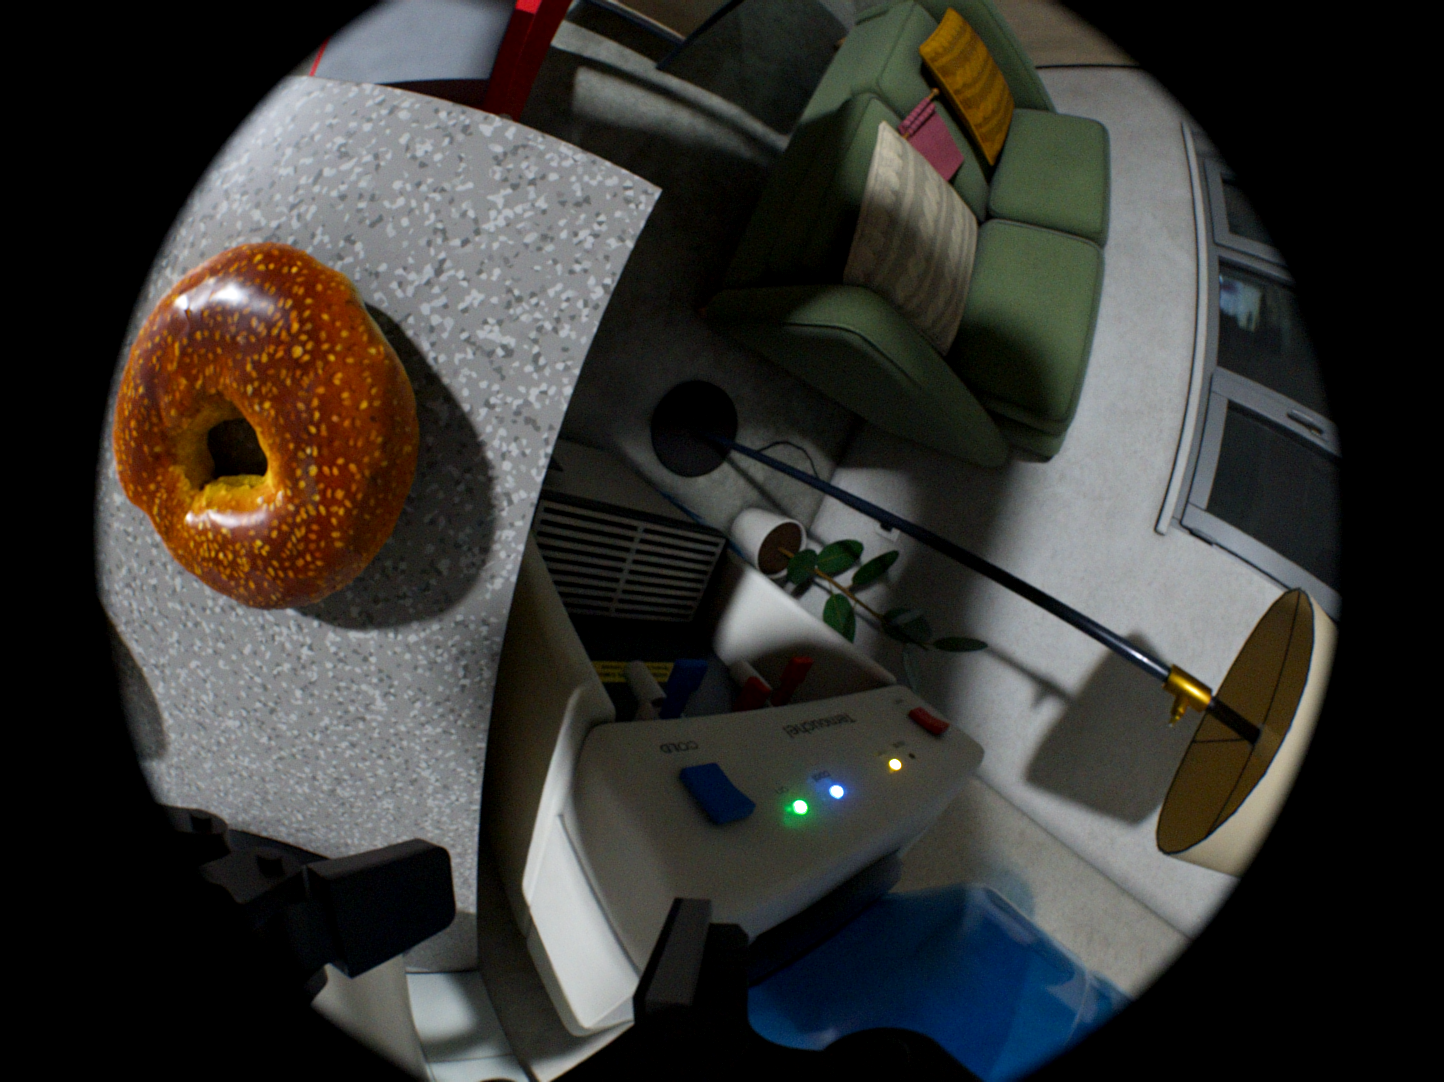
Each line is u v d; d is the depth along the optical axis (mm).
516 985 236
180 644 64
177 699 63
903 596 1248
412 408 87
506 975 242
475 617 133
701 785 171
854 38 659
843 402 1127
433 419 104
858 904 192
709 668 521
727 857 142
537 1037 185
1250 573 462
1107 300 800
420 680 128
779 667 479
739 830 158
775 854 150
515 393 115
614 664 449
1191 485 679
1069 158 608
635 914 137
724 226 971
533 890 240
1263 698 230
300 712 101
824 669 432
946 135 664
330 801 116
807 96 877
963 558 562
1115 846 563
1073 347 701
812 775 210
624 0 437
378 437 77
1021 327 769
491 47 315
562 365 119
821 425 1417
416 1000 158
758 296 740
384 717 123
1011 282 786
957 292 729
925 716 310
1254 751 171
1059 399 734
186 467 50
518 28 357
